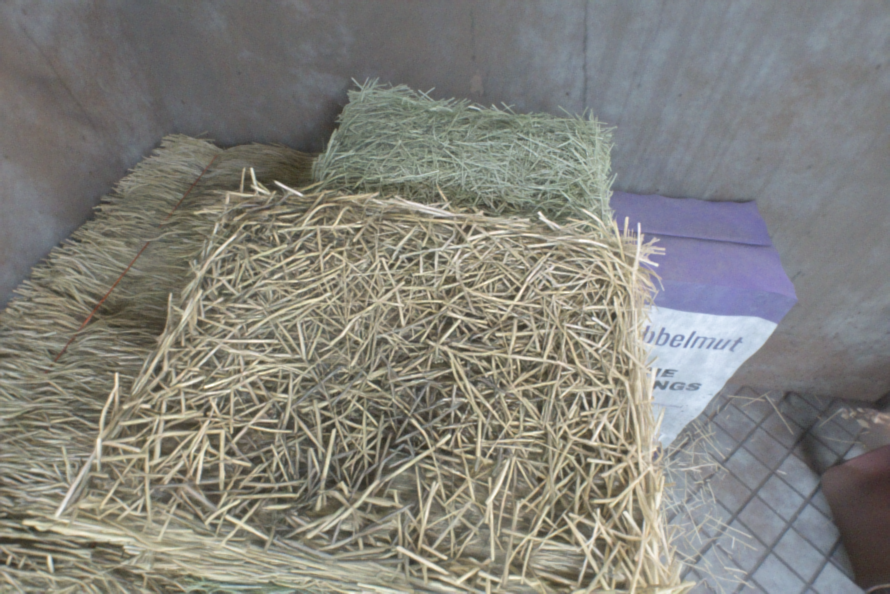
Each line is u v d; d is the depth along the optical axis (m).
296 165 1.064
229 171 1.035
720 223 1.038
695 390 1.177
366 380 0.414
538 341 0.438
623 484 0.368
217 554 0.379
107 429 0.383
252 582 0.526
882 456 1.252
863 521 1.296
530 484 0.361
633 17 0.853
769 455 1.496
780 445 1.519
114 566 0.541
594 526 0.342
